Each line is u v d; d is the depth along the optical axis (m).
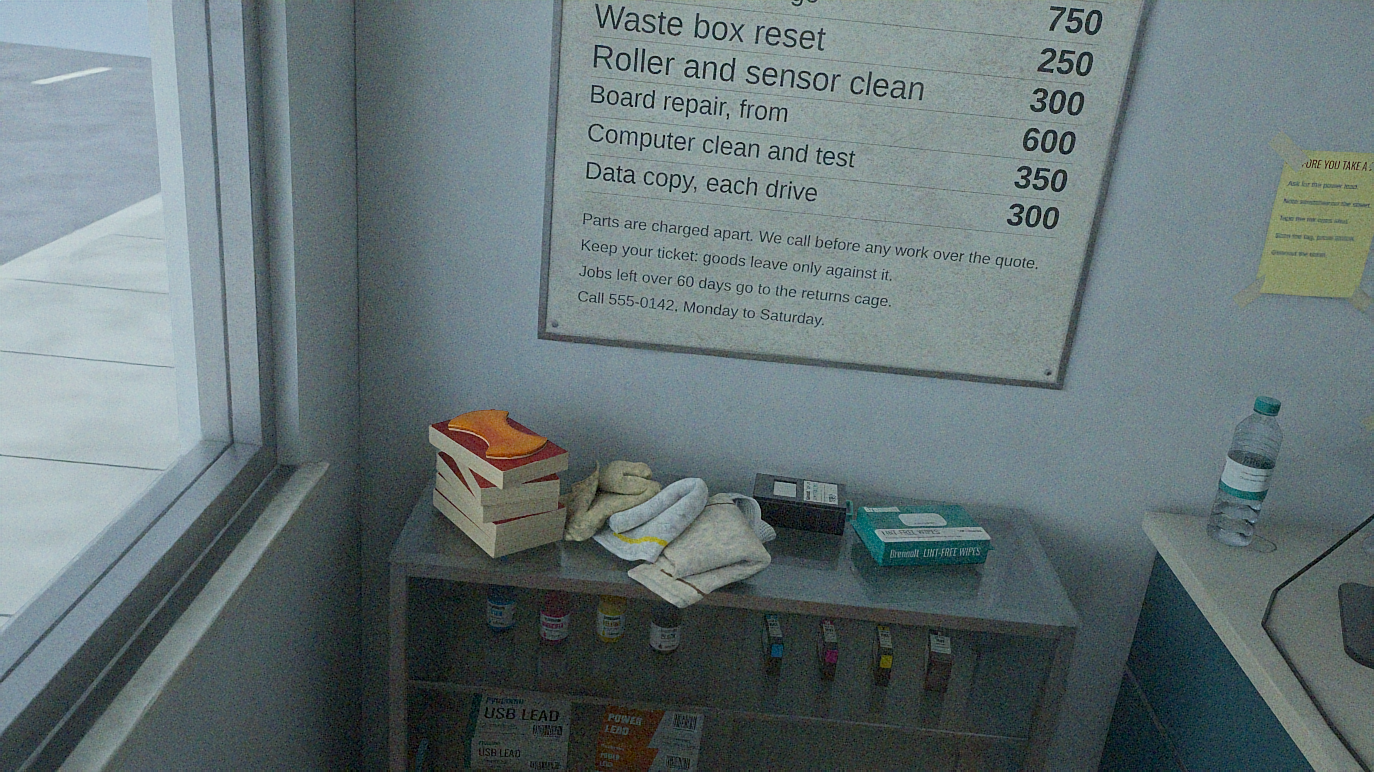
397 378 1.815
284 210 1.446
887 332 1.761
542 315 1.761
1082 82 1.621
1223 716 1.572
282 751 1.624
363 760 2.084
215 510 1.373
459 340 1.790
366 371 1.812
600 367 1.800
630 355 1.792
